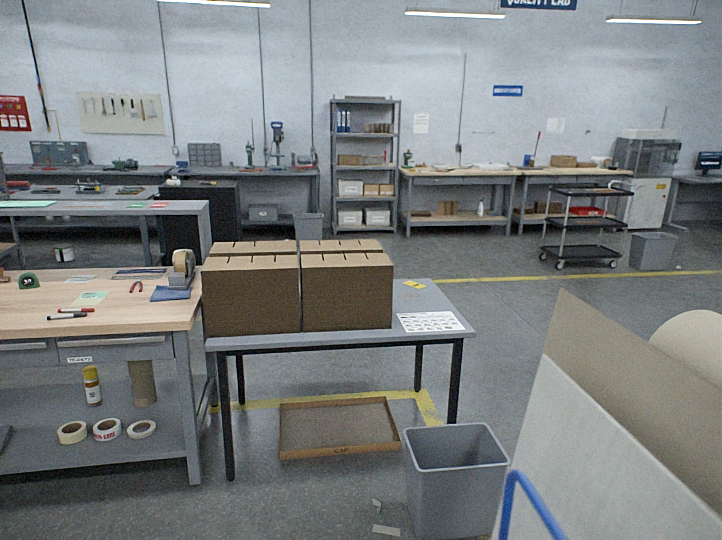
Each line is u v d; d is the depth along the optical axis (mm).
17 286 2375
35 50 6120
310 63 6603
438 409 2963
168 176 6805
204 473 2422
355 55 6669
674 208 8155
